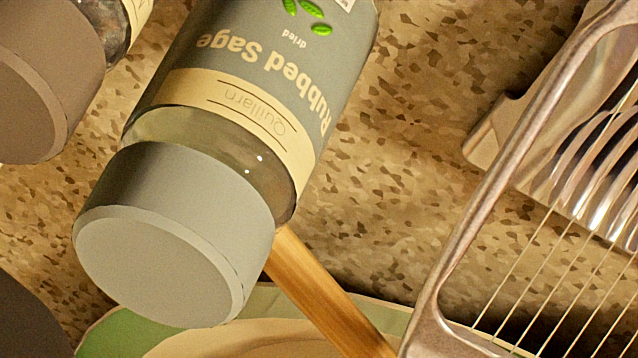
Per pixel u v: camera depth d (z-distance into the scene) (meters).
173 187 0.402
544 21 0.456
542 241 0.522
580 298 0.535
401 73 0.492
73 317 0.663
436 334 0.436
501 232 0.526
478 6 0.461
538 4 0.453
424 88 0.493
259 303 0.569
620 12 0.406
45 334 0.172
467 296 0.556
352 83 0.451
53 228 0.622
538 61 0.468
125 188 0.404
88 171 0.588
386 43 0.486
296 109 0.426
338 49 0.442
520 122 0.418
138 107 0.428
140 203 0.399
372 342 0.529
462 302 0.560
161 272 0.411
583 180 0.471
